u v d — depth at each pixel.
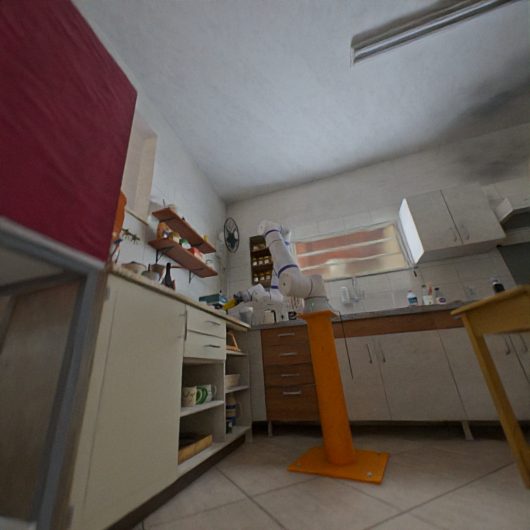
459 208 2.316
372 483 1.123
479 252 2.379
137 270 1.396
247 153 2.862
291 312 2.473
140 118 2.102
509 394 1.600
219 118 2.453
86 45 0.853
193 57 1.972
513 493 0.976
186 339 1.217
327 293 2.759
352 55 1.988
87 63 0.845
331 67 2.090
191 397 1.379
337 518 0.880
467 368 1.712
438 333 1.843
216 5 1.701
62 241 0.654
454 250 2.304
